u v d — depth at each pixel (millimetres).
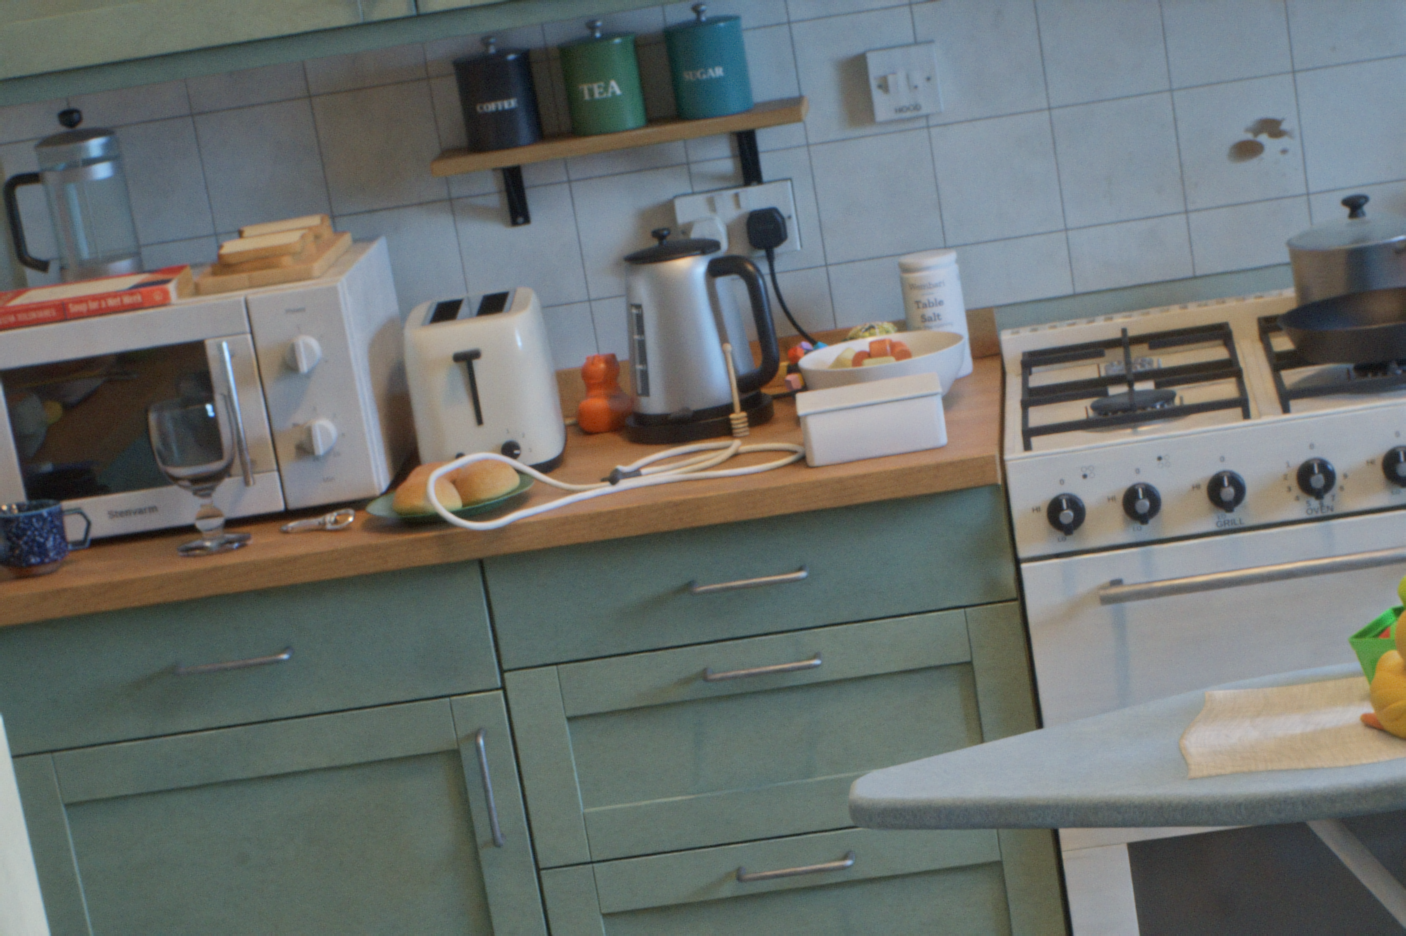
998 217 5142
